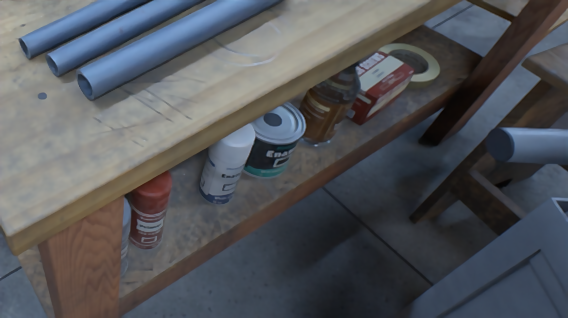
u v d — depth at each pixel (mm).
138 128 372
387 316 946
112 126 376
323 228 1079
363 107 972
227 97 383
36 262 884
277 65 399
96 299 634
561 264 336
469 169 901
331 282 1001
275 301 988
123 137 368
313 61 398
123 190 365
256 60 406
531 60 733
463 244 1021
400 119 1001
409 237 1044
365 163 1175
